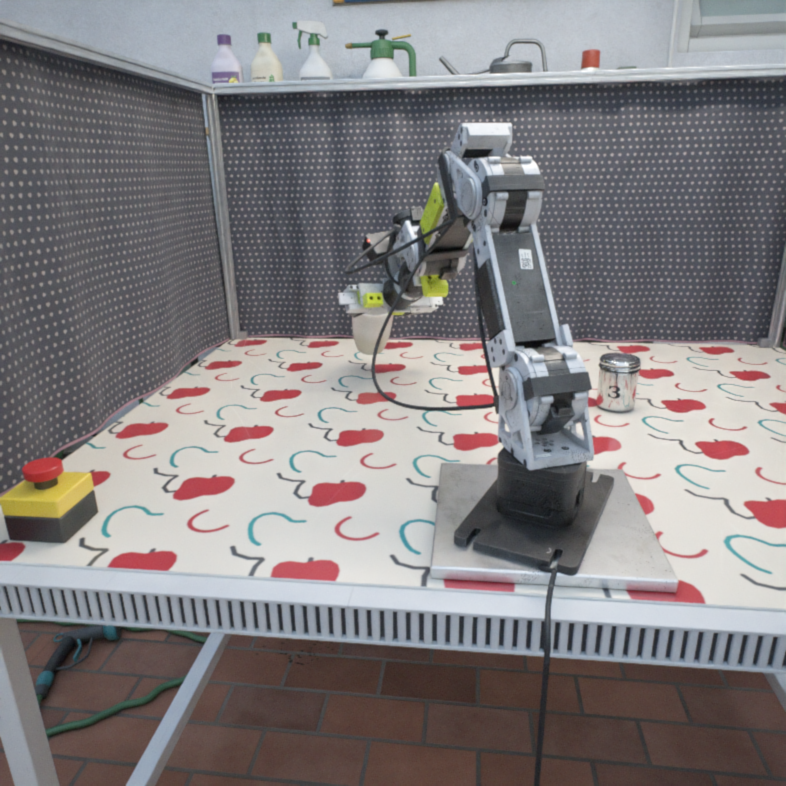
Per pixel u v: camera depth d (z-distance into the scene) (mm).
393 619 598
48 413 896
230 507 764
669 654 574
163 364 1197
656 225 1359
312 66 1791
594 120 1301
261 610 610
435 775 1316
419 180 1387
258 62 1803
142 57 2007
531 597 601
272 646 1680
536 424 659
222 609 615
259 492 799
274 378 1234
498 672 1581
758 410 1033
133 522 735
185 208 1311
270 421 1023
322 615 603
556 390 634
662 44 1816
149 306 1142
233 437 965
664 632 564
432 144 1355
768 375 1201
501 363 681
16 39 763
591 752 1361
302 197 1420
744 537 685
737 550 662
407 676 1573
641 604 588
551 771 1320
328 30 1913
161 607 623
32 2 1994
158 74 1106
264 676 1581
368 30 1900
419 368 1279
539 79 1260
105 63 946
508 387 664
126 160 1063
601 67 1854
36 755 791
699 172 1309
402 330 1492
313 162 1396
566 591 603
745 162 1298
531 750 1369
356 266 1459
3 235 792
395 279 1060
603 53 1842
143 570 649
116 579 638
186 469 864
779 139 1272
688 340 1425
